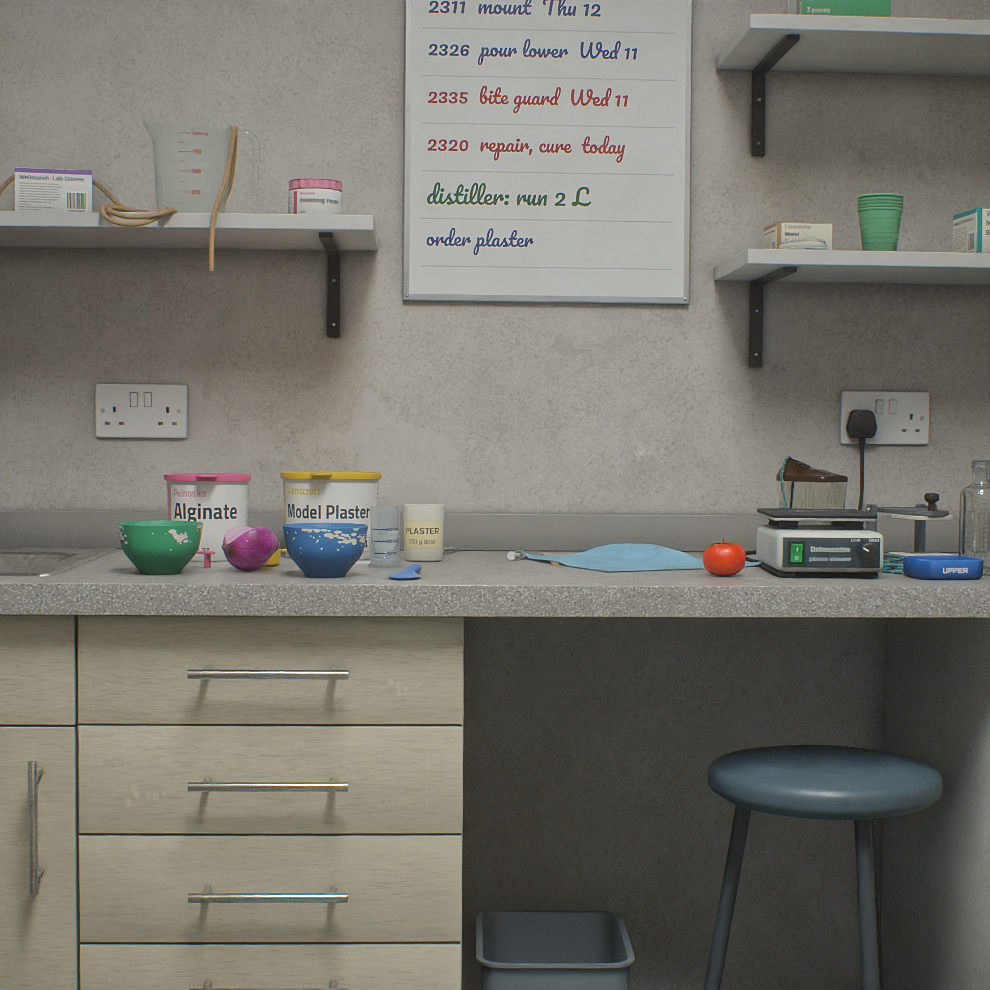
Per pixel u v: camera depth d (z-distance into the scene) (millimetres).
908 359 2688
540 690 2680
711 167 2660
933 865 2447
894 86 2669
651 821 2698
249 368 2637
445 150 2627
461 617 2106
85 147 2610
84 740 2089
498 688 2677
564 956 2516
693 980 2712
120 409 2621
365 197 2635
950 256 2403
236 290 2631
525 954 2515
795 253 2392
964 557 2255
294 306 2636
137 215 2307
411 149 2624
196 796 2099
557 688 2681
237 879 2105
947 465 2698
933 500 2442
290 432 2644
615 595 2074
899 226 2547
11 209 2608
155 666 2090
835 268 2442
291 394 2642
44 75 2603
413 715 2108
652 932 2705
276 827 2105
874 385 2687
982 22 2392
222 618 2091
